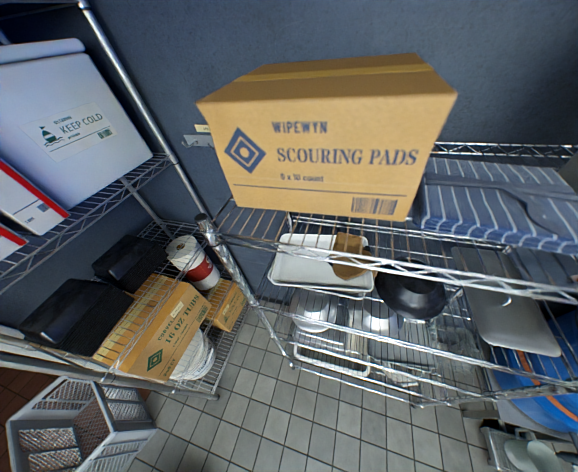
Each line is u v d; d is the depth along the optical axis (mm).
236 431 1336
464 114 519
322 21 465
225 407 1425
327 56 507
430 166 410
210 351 1426
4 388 1629
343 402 1387
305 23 474
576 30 384
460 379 1415
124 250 882
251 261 1427
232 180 384
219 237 419
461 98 498
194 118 731
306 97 259
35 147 530
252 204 420
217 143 335
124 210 1126
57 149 568
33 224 525
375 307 875
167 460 1273
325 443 1263
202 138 778
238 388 1492
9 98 481
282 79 348
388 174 303
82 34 623
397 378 1198
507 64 438
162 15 536
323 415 1351
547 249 289
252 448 1276
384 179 310
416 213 357
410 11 420
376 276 672
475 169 391
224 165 363
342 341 1105
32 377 1665
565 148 492
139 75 669
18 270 786
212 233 391
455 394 1364
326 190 349
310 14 462
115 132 689
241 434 1324
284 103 265
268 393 1457
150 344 917
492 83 465
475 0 389
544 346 505
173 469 1245
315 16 462
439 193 351
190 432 1352
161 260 1013
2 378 1680
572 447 1165
